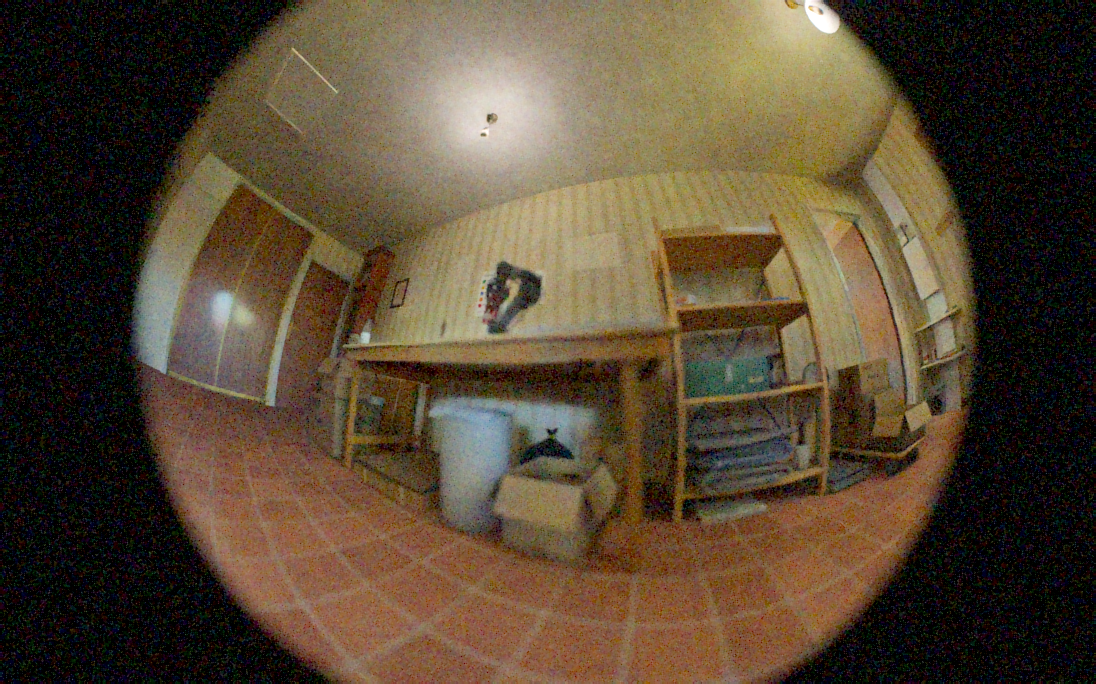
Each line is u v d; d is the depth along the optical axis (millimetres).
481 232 2229
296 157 1115
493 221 2226
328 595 143
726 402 1141
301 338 2079
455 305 2022
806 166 1148
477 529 687
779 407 1002
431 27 562
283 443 837
